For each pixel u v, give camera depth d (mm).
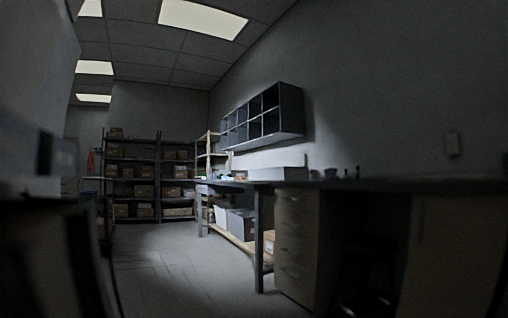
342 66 1494
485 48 534
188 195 3964
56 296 249
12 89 430
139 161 3825
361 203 1247
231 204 3031
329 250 1055
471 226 403
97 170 4894
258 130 2331
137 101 3857
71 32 853
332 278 1067
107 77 3441
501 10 354
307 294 1047
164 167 4100
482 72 587
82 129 4692
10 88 415
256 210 1442
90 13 1666
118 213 3203
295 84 2025
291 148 2067
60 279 294
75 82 3325
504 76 470
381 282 1088
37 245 230
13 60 386
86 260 415
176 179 3794
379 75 1208
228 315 1102
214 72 3787
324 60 1665
